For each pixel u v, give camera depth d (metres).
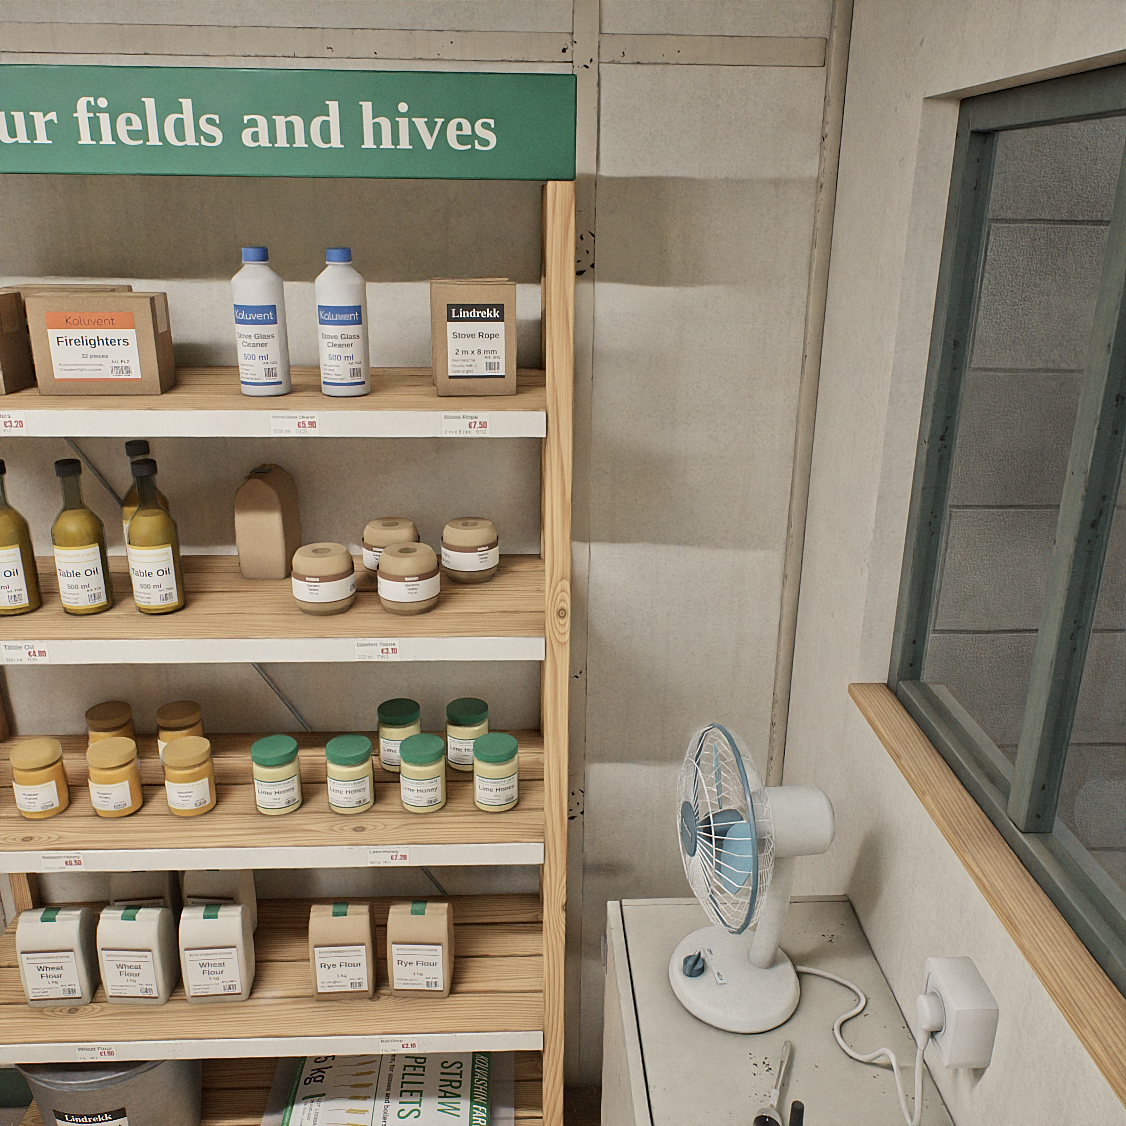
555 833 1.568
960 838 1.146
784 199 1.623
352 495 1.749
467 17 1.518
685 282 1.658
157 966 1.699
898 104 1.339
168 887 1.818
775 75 1.563
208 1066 2.090
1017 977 1.027
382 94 1.231
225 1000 1.735
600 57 1.538
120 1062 1.732
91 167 1.243
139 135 1.234
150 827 1.594
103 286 1.514
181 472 1.723
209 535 1.761
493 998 1.756
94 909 1.961
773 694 1.904
